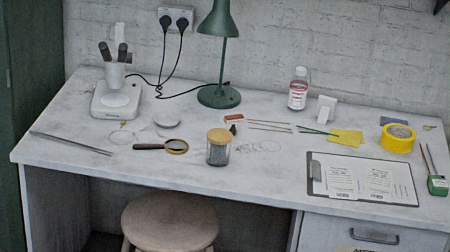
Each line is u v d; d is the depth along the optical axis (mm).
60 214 2407
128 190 2730
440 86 2284
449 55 2223
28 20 2078
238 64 2370
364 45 2257
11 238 2339
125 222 2162
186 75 2425
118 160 1962
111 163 1946
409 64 2264
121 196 2751
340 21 2229
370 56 2273
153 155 1999
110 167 1929
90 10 2356
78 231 2661
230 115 2096
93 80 2368
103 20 2368
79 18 2379
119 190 2737
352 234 1877
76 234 2639
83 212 2693
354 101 2368
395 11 2180
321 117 2234
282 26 2272
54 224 2356
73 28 2402
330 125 2230
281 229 2703
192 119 2193
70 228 2550
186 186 1896
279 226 2697
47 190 2235
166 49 2386
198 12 2296
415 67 2265
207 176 1930
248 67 2369
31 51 2143
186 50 2375
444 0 2002
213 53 2364
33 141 2010
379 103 2356
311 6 2220
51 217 2314
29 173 2051
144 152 2008
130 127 2121
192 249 2083
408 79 2292
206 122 2184
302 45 2295
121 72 2119
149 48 2394
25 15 2048
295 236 1973
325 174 1976
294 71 2348
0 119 2086
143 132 2102
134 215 2198
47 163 1937
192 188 1896
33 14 2109
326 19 2234
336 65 2311
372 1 2176
